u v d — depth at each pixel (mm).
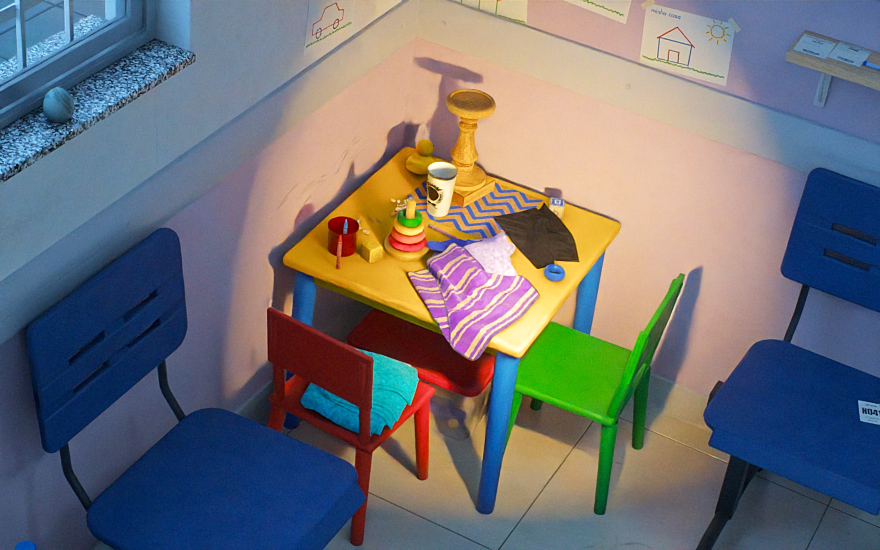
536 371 3681
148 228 3056
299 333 3321
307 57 3425
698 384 3966
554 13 3672
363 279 3510
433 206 3727
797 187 3577
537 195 3873
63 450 2924
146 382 3291
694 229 3761
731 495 3634
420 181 3869
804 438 3332
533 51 3733
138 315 2991
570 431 3942
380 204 3766
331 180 3757
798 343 3768
